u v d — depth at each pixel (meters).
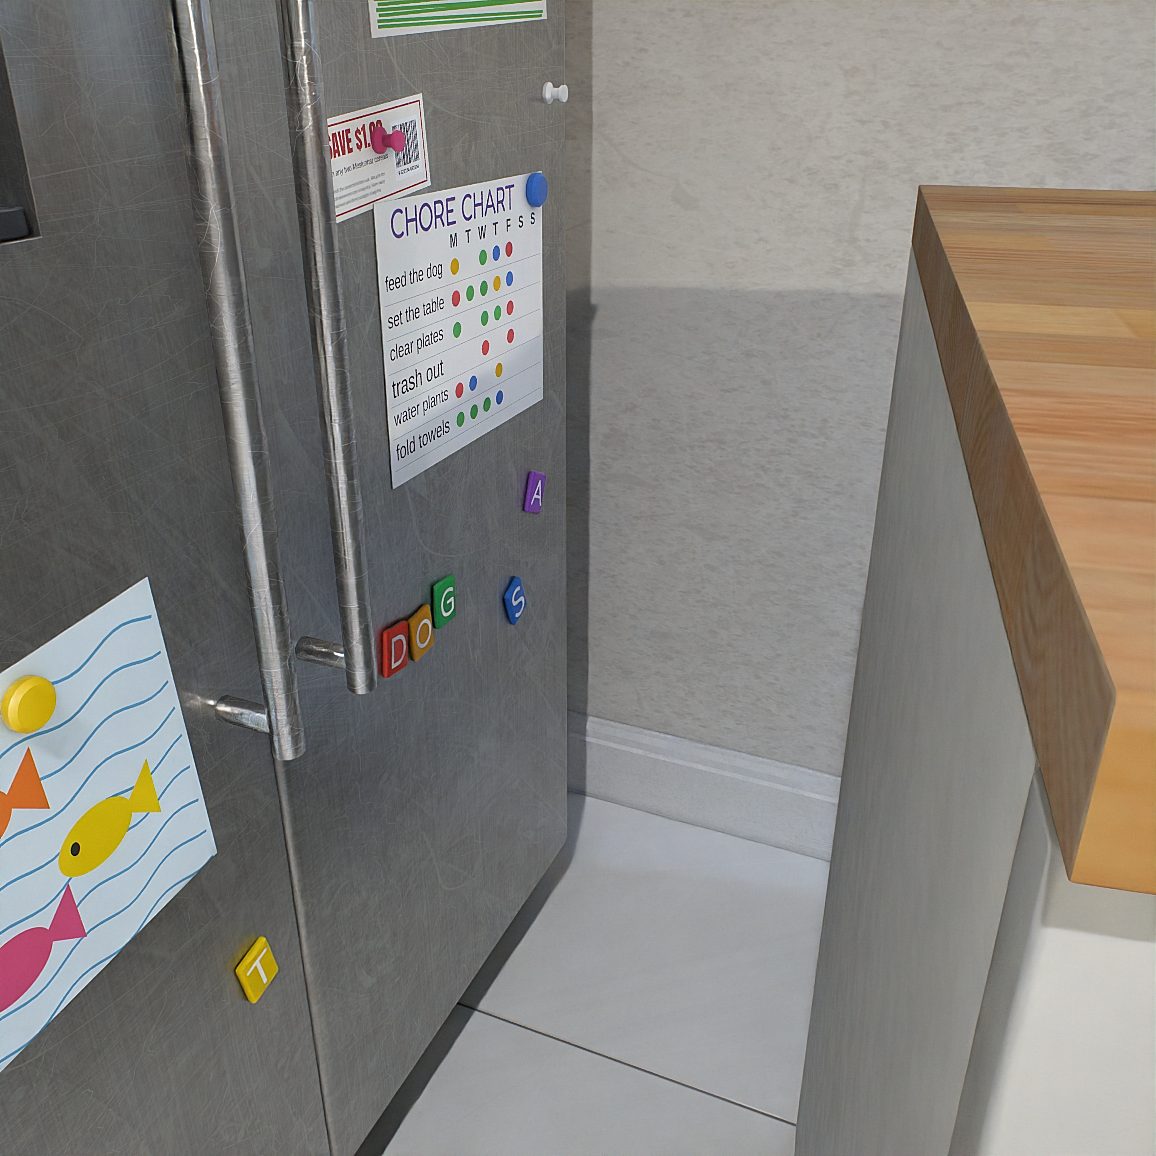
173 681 0.675
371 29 0.742
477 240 0.924
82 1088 0.665
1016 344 0.356
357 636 0.756
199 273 0.635
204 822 0.727
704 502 1.381
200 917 0.742
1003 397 0.305
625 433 1.386
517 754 1.208
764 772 1.498
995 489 0.299
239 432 0.609
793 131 1.164
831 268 1.205
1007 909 0.229
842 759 1.451
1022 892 0.217
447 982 1.142
